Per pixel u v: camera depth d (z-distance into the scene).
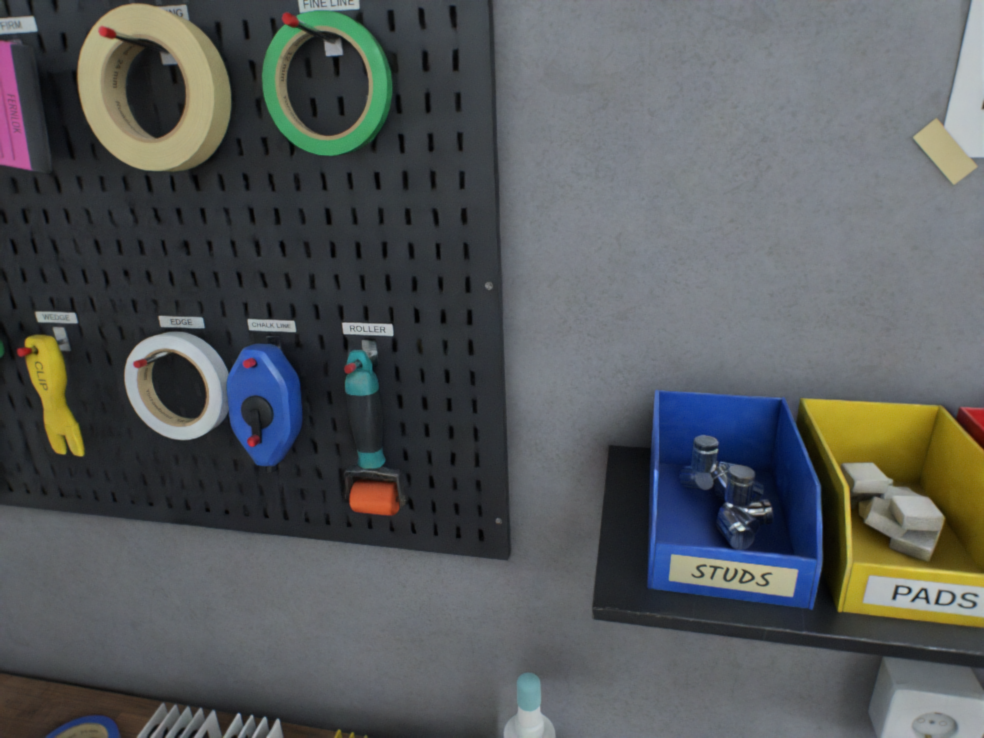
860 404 0.528
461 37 0.500
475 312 0.587
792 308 0.544
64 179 0.621
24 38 0.574
